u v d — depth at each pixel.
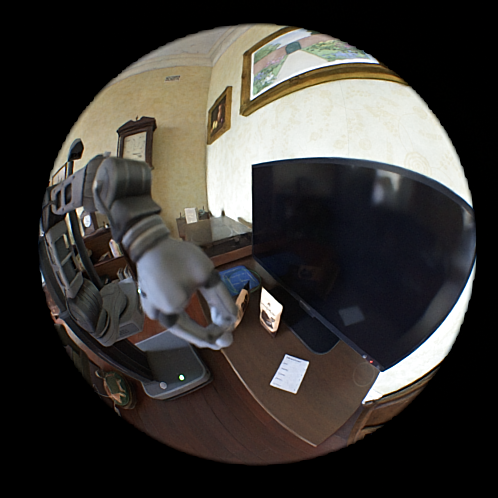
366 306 0.214
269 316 0.320
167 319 0.096
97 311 0.136
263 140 0.615
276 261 0.501
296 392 0.194
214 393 0.510
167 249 0.117
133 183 0.099
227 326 0.154
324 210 0.278
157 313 0.102
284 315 0.426
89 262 0.254
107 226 0.870
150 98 0.599
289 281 0.456
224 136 0.958
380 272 0.184
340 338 0.284
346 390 0.157
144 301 0.100
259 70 0.341
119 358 0.210
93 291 0.145
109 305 0.220
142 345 0.540
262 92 0.435
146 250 0.105
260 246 0.584
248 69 0.378
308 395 0.179
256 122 0.601
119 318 0.258
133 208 0.094
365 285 0.216
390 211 0.149
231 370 0.705
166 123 0.997
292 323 0.394
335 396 0.152
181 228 1.254
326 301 0.322
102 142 0.486
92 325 0.095
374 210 0.177
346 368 0.223
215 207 1.567
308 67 0.177
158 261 0.103
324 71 0.141
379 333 0.175
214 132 1.064
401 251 0.141
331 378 0.210
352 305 0.249
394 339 0.135
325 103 0.273
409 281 0.126
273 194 0.423
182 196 1.599
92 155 0.452
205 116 1.238
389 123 0.139
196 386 0.481
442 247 0.059
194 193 1.683
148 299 0.101
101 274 1.044
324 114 0.305
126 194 0.095
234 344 0.339
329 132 0.332
